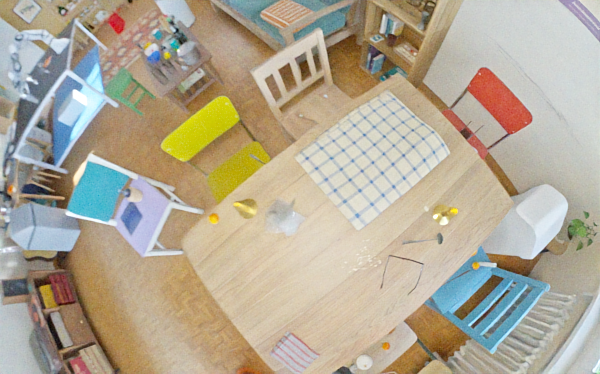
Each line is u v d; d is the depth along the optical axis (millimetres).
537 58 755
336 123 926
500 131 1355
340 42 1853
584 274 922
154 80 1417
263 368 1478
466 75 1277
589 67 522
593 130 691
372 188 858
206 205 1661
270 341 810
